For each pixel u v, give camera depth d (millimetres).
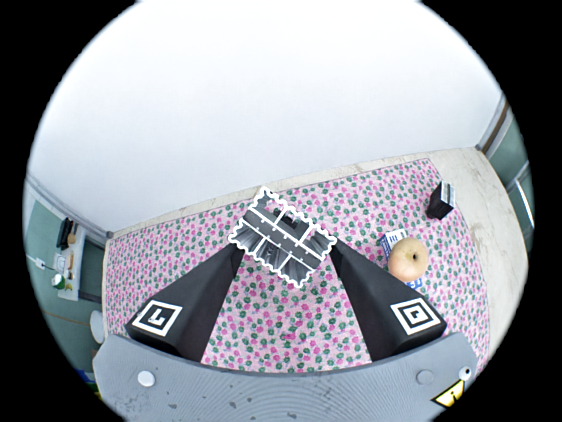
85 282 1053
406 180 496
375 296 73
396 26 165
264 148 443
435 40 158
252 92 305
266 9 158
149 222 580
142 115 271
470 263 334
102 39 82
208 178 491
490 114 308
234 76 267
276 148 450
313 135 431
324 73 285
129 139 304
